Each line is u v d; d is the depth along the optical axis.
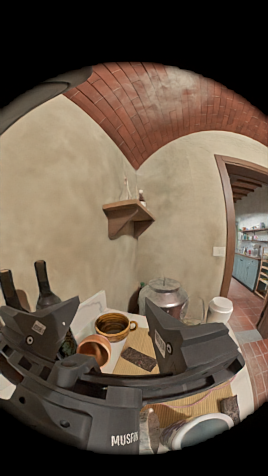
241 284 2.335
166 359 0.051
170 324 0.064
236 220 3.149
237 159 0.495
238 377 0.092
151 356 0.257
